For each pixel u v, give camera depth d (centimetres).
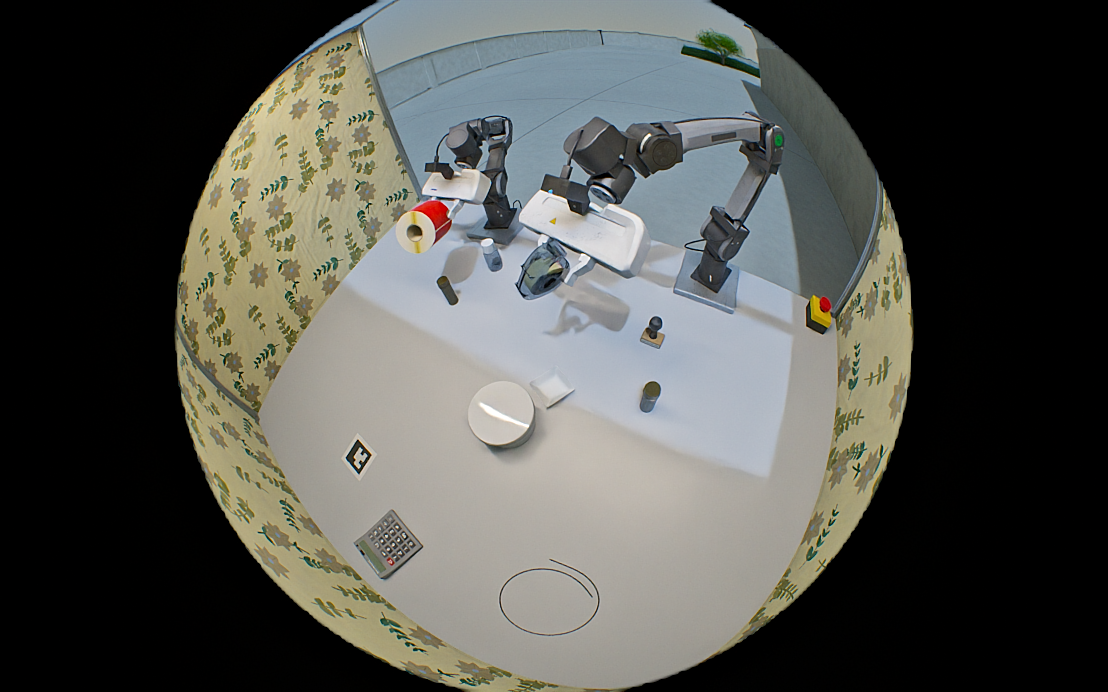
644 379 59.8
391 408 64.7
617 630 31.7
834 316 56.4
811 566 18.2
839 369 48.2
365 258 100.5
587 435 55.6
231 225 44.8
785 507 37.4
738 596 28.8
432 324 76.4
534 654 29.7
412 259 93.3
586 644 30.4
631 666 23.3
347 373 72.4
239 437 45.7
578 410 58.6
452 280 84.0
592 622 33.9
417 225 61.4
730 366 57.4
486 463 55.3
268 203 56.6
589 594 37.8
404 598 38.4
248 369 64.7
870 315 35.0
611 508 47.1
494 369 66.5
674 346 62.5
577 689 18.0
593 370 62.8
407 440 59.8
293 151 56.0
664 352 62.2
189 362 30.9
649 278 73.6
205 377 42.0
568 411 58.9
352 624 18.9
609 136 34.1
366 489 53.9
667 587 35.7
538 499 50.1
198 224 26.0
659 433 53.2
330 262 88.9
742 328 61.6
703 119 33.4
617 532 44.4
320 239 81.7
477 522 48.7
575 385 61.6
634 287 72.7
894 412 15.4
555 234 42.7
